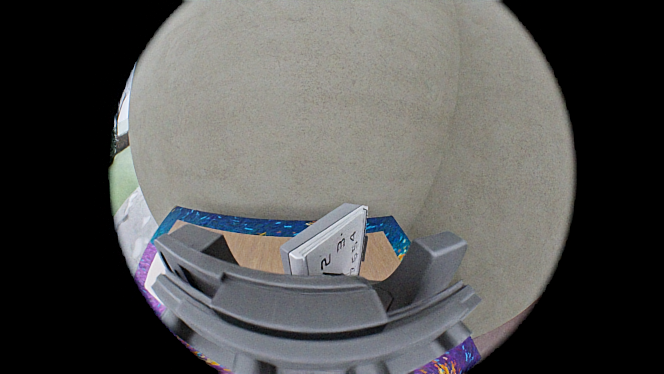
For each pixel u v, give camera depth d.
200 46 0.240
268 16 0.306
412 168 0.879
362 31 0.447
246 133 0.550
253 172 0.640
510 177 0.387
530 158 0.249
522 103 0.235
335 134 0.664
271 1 0.253
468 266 0.550
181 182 0.510
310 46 0.446
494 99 0.425
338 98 0.589
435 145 0.846
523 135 0.281
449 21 0.402
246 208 0.717
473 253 0.548
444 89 0.670
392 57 0.536
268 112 0.540
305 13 0.347
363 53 0.507
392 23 0.433
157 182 0.412
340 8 0.361
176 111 0.343
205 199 0.613
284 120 0.576
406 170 0.873
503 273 0.274
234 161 0.586
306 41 0.430
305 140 0.641
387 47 0.506
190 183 0.539
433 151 0.865
